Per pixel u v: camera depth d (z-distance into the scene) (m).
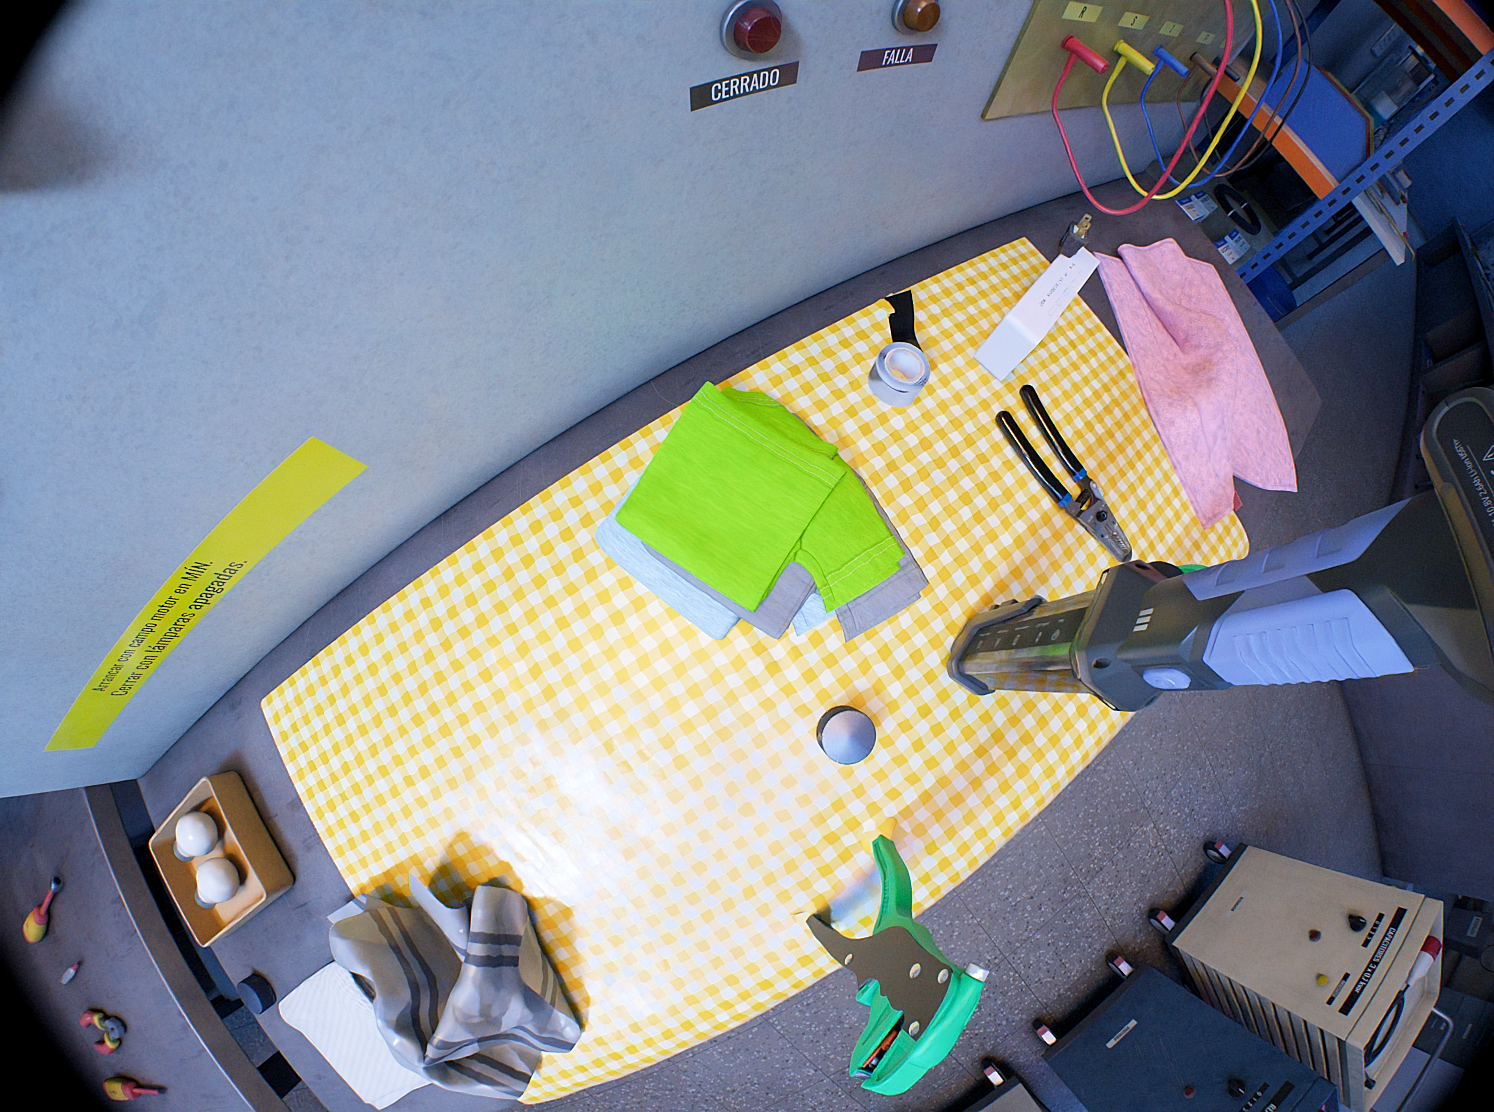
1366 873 1.039
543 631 0.325
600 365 0.312
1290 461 0.424
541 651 0.322
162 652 0.186
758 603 0.304
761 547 0.316
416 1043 0.169
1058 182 0.431
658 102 0.162
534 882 0.283
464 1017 0.192
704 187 0.224
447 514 0.337
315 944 0.239
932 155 0.293
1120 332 0.433
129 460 0.106
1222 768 1.123
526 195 0.168
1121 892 1.023
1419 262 2.646
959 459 0.379
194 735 0.264
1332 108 0.364
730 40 0.145
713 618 0.320
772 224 0.283
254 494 0.181
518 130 0.138
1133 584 0.169
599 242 0.218
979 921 0.994
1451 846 0.677
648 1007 0.262
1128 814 1.078
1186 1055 0.529
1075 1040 0.771
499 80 0.116
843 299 0.405
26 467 0.061
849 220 0.322
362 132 0.100
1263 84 0.521
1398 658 0.058
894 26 0.170
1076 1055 0.725
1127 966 0.884
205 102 0.054
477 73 0.108
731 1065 0.855
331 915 0.235
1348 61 0.788
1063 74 0.235
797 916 0.290
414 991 0.192
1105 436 0.399
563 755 0.307
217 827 0.246
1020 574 0.362
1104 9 0.188
